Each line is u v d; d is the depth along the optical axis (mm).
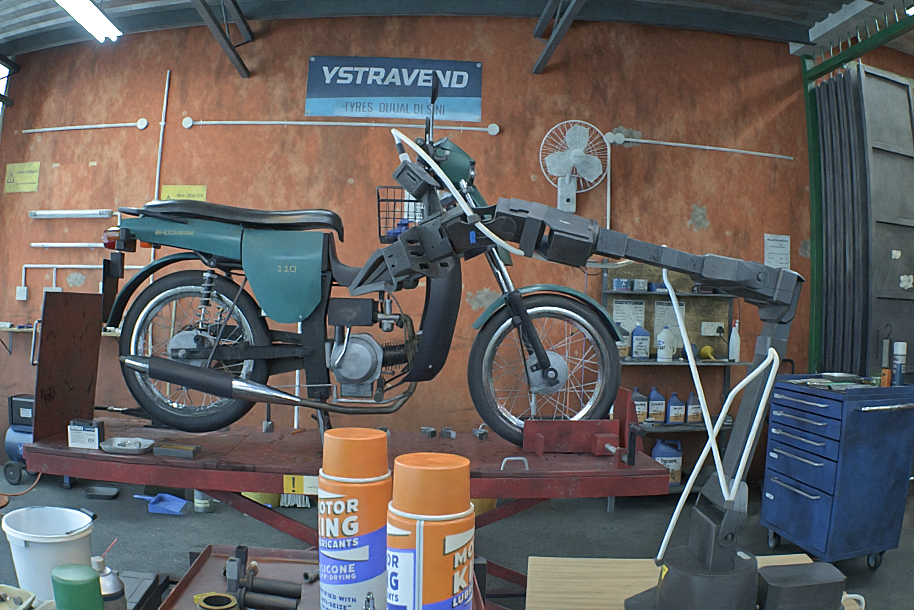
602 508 4161
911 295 3980
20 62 4046
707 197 4507
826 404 2811
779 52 4570
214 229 2259
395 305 4312
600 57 4437
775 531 3160
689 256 802
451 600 617
